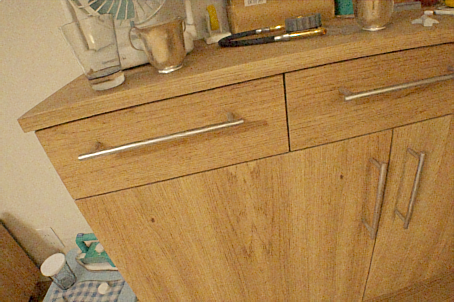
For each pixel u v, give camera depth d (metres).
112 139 0.410
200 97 0.396
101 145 0.413
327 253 0.614
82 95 0.398
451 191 0.576
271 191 0.500
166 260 0.556
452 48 0.405
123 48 0.486
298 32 0.448
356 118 0.447
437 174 0.541
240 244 0.559
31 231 0.987
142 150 0.426
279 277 0.635
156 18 0.697
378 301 0.812
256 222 0.534
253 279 0.625
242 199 0.501
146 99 0.377
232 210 0.511
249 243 0.561
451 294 0.757
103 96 0.367
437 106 0.456
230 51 0.474
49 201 0.930
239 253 0.573
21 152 0.826
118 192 0.459
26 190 0.896
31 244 1.020
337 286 0.693
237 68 0.372
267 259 0.595
